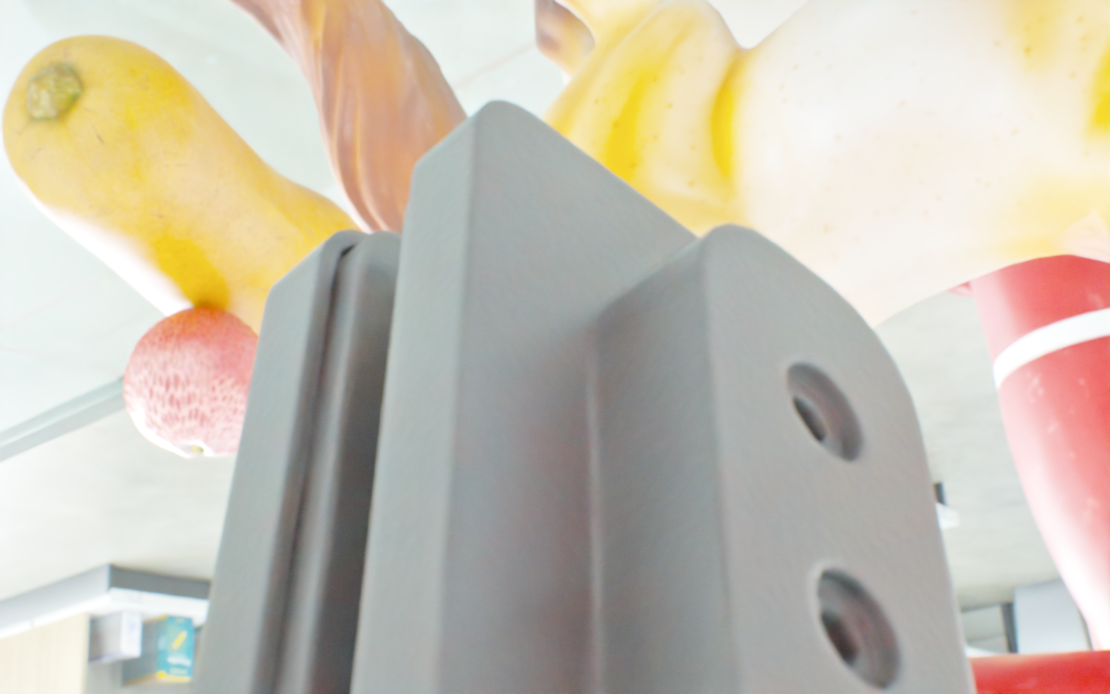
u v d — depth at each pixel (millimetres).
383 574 65
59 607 4797
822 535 69
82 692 4624
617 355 76
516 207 79
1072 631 5505
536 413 71
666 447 69
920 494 78
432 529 64
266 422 81
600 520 70
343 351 82
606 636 66
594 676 65
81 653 4659
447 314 72
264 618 71
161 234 382
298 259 422
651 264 86
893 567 72
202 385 389
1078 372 796
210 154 383
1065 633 5522
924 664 69
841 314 82
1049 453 805
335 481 76
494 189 79
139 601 4688
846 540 70
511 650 62
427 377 71
